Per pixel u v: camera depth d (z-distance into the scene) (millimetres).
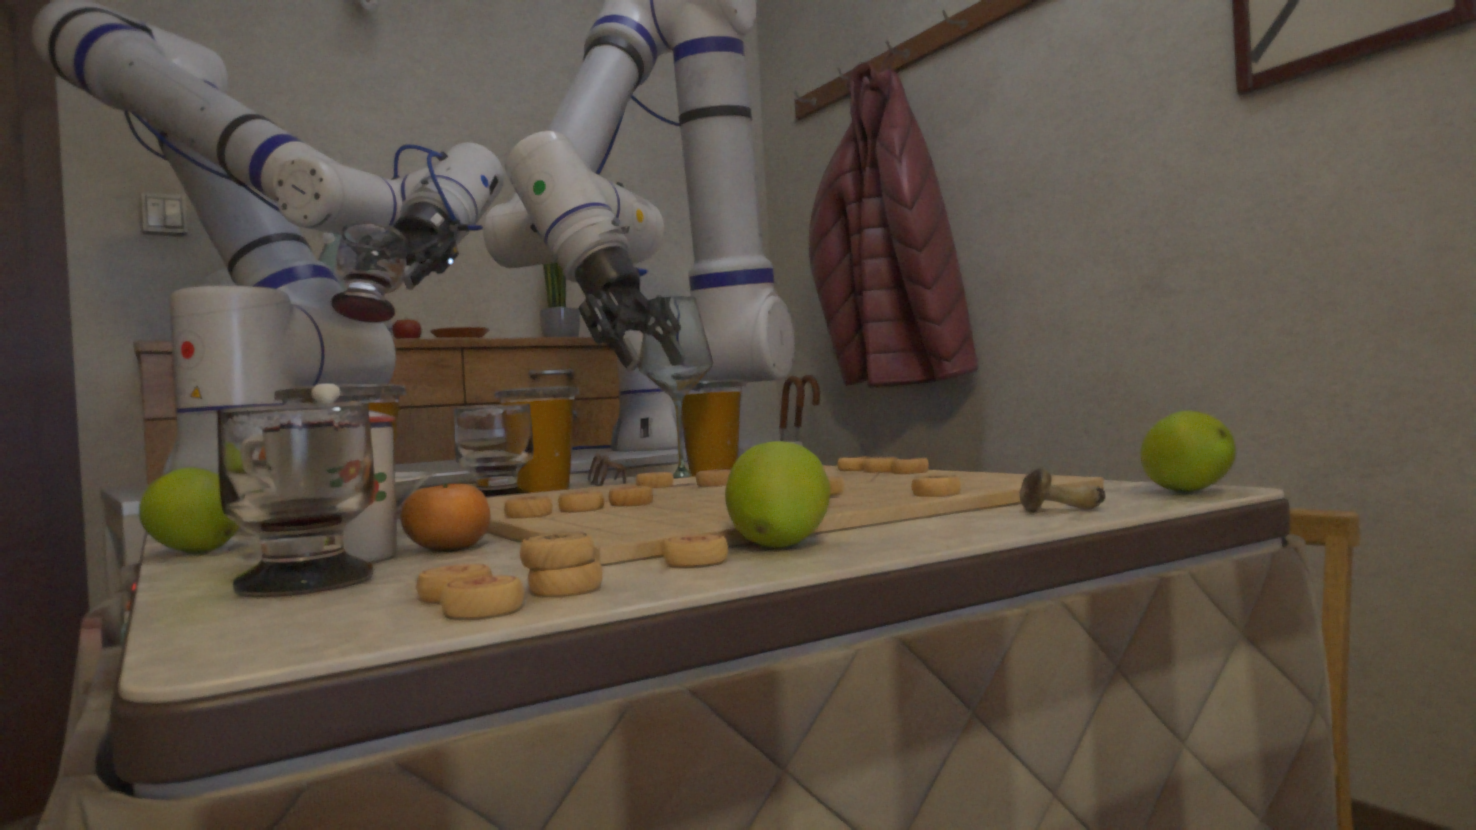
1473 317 1399
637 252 1387
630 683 444
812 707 470
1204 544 678
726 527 619
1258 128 1654
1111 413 1941
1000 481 828
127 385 2077
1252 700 658
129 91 1416
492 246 1406
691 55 1642
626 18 1646
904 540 598
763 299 1680
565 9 2640
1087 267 1972
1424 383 1457
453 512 652
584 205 1202
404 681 384
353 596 509
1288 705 669
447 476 1339
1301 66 1570
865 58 2541
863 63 2294
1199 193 1753
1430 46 1427
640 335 1751
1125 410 1913
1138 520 643
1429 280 1444
